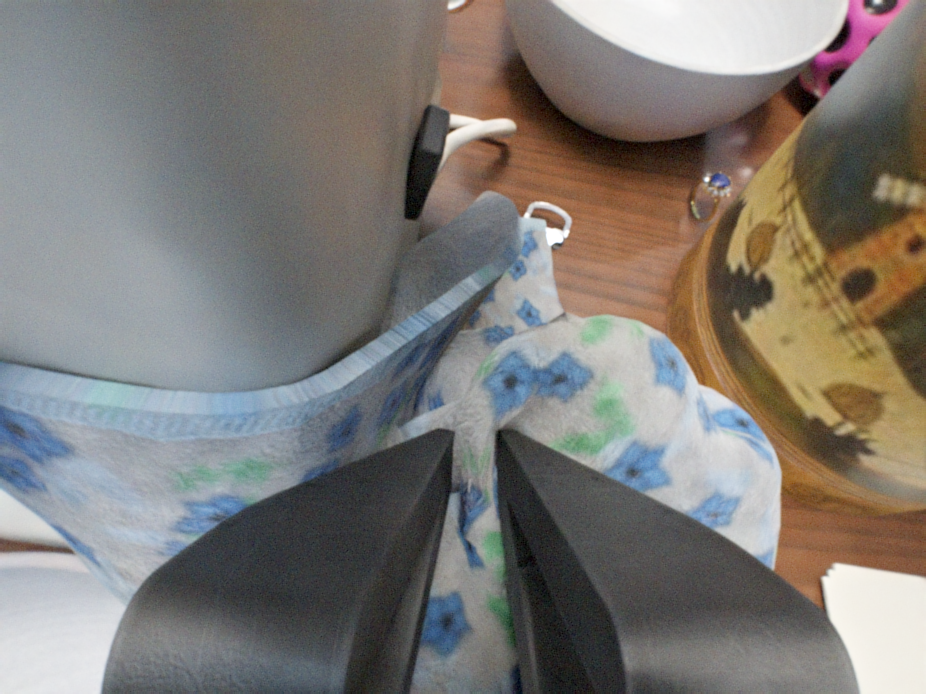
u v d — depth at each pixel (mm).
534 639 87
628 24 319
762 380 202
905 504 208
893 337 154
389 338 94
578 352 106
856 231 154
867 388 168
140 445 77
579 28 224
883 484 196
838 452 194
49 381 73
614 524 71
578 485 85
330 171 55
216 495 84
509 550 104
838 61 287
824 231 165
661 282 267
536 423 115
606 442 113
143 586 51
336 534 64
